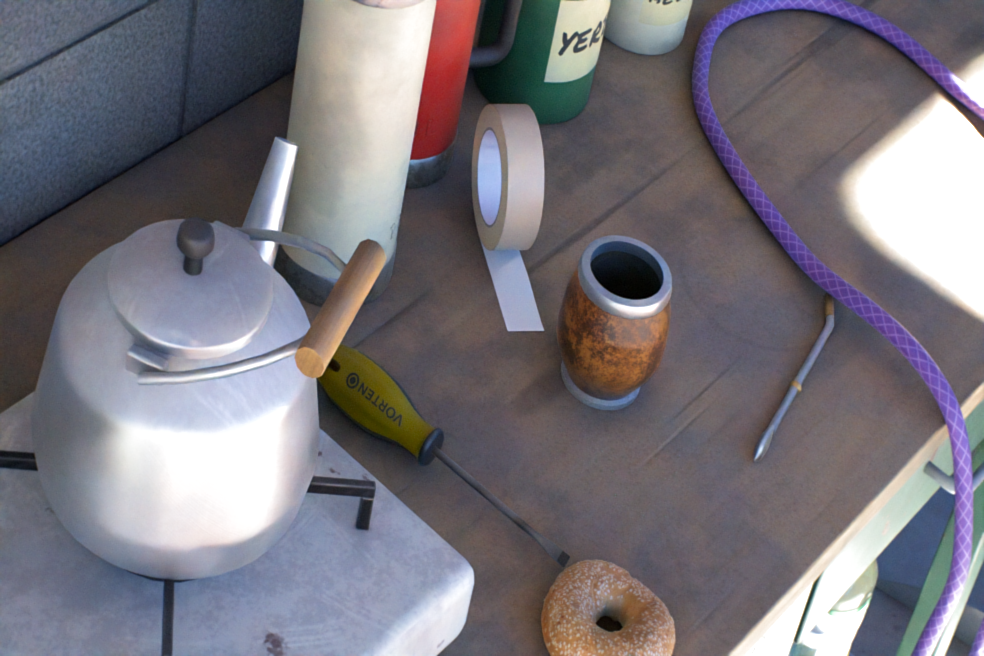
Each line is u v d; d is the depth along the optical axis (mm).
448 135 1652
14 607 1230
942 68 1886
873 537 1740
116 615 1240
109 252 1231
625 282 1554
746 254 1686
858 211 1750
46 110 1504
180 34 1589
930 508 2865
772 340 1624
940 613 1655
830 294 1662
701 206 1715
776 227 1697
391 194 1513
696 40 1867
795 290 1668
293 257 1541
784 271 1681
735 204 1725
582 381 1522
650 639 1365
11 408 1333
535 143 1574
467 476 1442
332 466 1351
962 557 1621
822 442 1560
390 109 1460
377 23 1414
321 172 1488
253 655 1240
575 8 1682
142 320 1166
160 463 1170
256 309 1188
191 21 1599
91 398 1171
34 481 1295
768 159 1773
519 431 1507
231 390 1175
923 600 2237
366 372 1461
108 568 1262
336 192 1494
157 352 1168
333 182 1489
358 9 1408
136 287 1177
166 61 1591
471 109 1740
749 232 1705
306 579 1286
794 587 1462
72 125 1536
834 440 1564
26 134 1499
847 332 1647
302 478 1236
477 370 1540
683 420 1547
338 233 1514
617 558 1445
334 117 1460
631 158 1738
